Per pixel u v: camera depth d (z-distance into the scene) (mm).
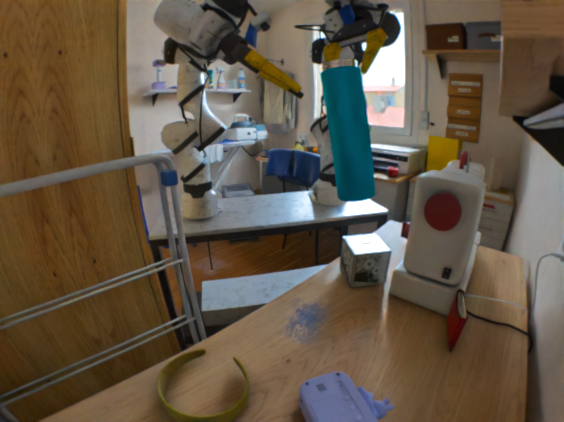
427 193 452
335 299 564
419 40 1736
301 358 411
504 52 118
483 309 468
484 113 1561
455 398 292
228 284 1310
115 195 501
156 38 1993
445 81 1706
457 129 1708
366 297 563
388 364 380
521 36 92
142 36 1895
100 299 509
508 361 328
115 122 465
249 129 2568
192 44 398
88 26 364
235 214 1074
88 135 430
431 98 1833
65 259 439
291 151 1897
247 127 2602
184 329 1111
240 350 428
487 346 371
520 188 1216
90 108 419
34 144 356
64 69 360
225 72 2626
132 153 509
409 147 2087
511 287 519
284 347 436
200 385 350
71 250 447
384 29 527
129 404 297
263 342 449
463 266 429
